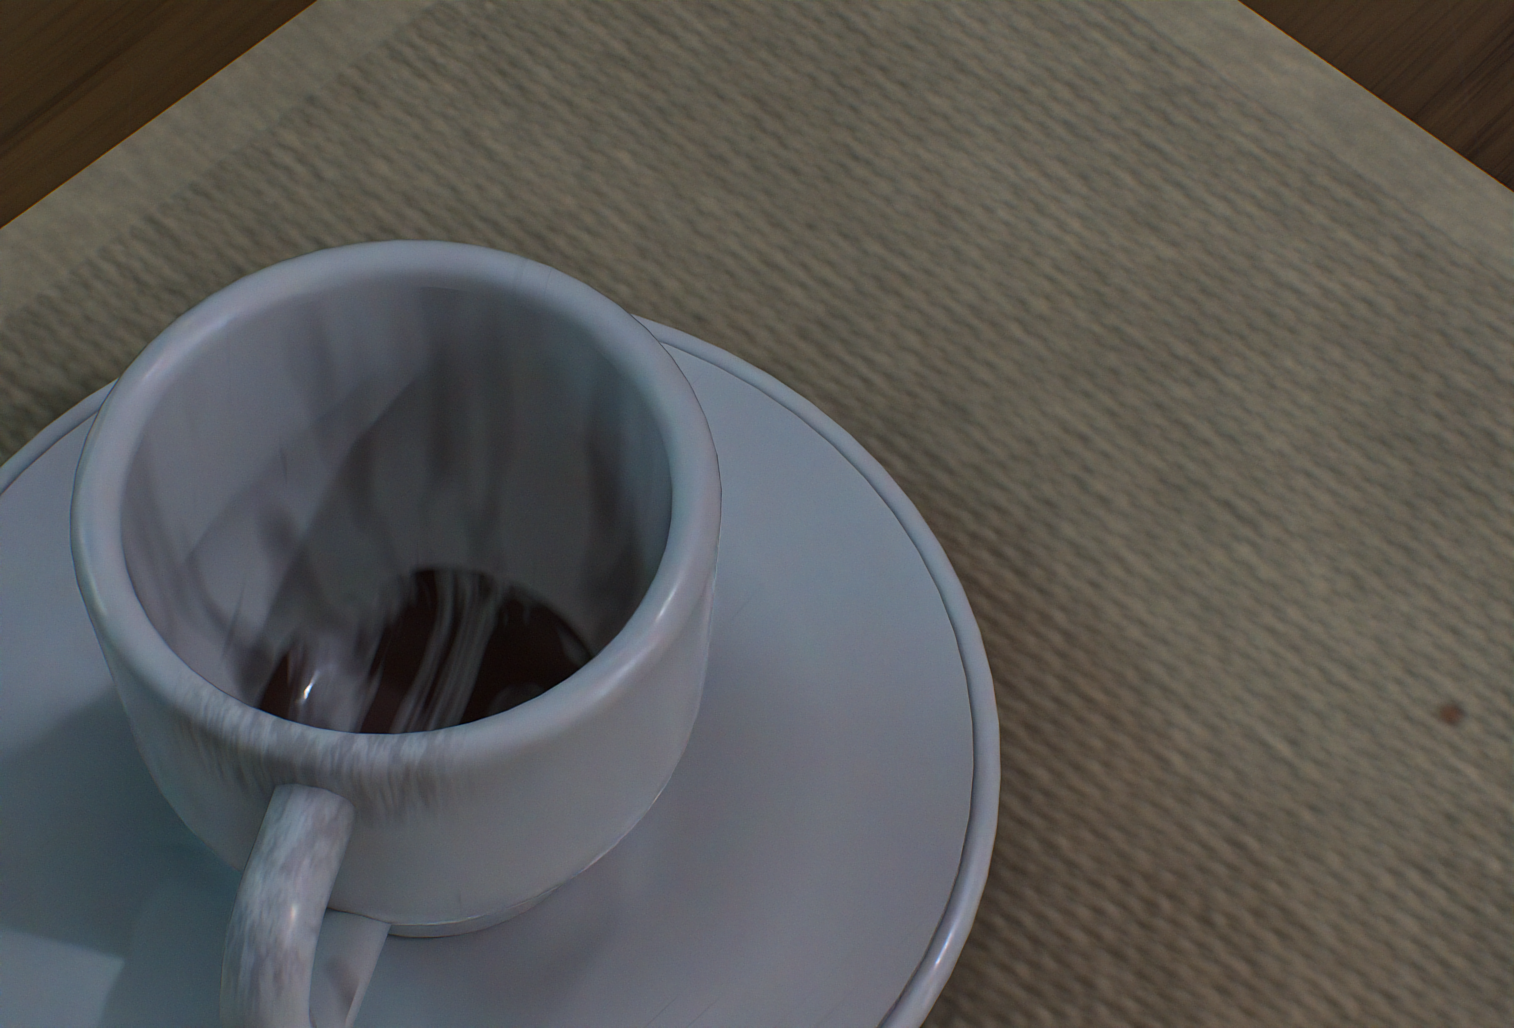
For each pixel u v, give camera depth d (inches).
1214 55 19.78
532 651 17.08
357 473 16.88
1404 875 17.30
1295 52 19.79
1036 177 19.37
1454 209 19.25
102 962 16.56
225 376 16.01
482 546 17.09
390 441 16.79
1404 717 17.72
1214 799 17.50
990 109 19.60
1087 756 17.61
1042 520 18.28
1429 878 17.29
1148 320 18.90
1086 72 19.73
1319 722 17.71
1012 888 17.26
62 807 16.97
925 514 18.30
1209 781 17.54
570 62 19.77
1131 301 18.96
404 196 19.32
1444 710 17.74
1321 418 18.60
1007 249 19.13
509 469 16.84
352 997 15.62
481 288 15.98
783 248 19.14
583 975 16.65
